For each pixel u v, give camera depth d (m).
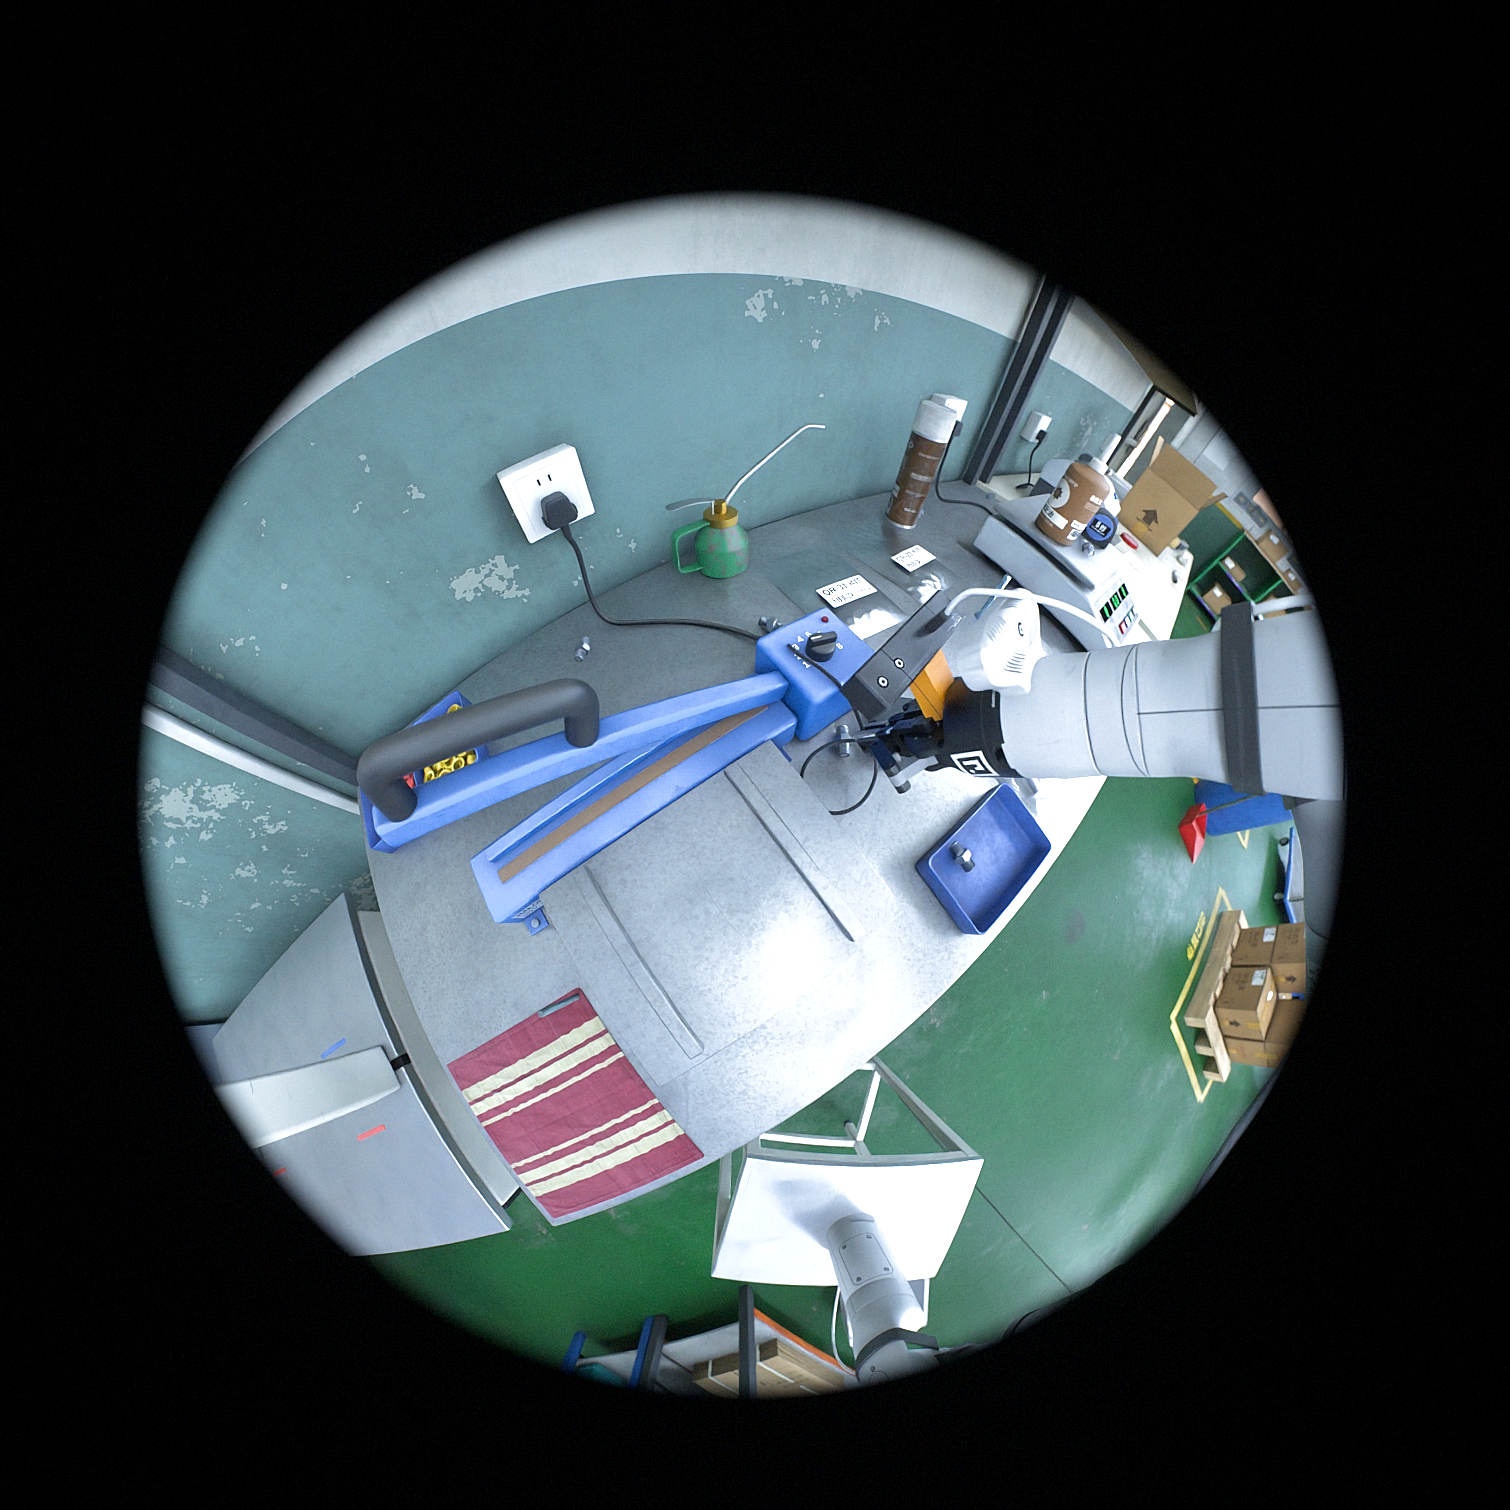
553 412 0.228
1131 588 0.557
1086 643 0.435
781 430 0.381
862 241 0.131
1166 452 0.410
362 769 0.115
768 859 0.299
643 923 0.281
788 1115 0.268
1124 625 0.417
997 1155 0.785
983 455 0.553
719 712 0.287
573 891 0.288
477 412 0.184
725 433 0.351
